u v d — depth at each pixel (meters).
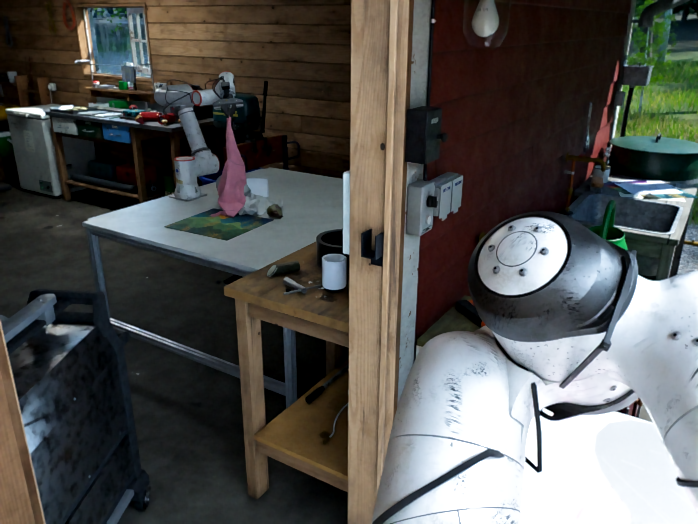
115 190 5.754
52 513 1.695
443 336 0.518
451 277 1.894
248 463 2.285
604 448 1.222
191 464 2.509
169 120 5.163
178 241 2.795
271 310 1.991
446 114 1.617
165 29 5.506
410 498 0.435
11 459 0.664
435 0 1.438
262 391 2.213
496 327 0.453
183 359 3.284
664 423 0.397
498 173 2.090
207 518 2.238
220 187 3.210
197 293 4.079
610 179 3.381
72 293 1.989
